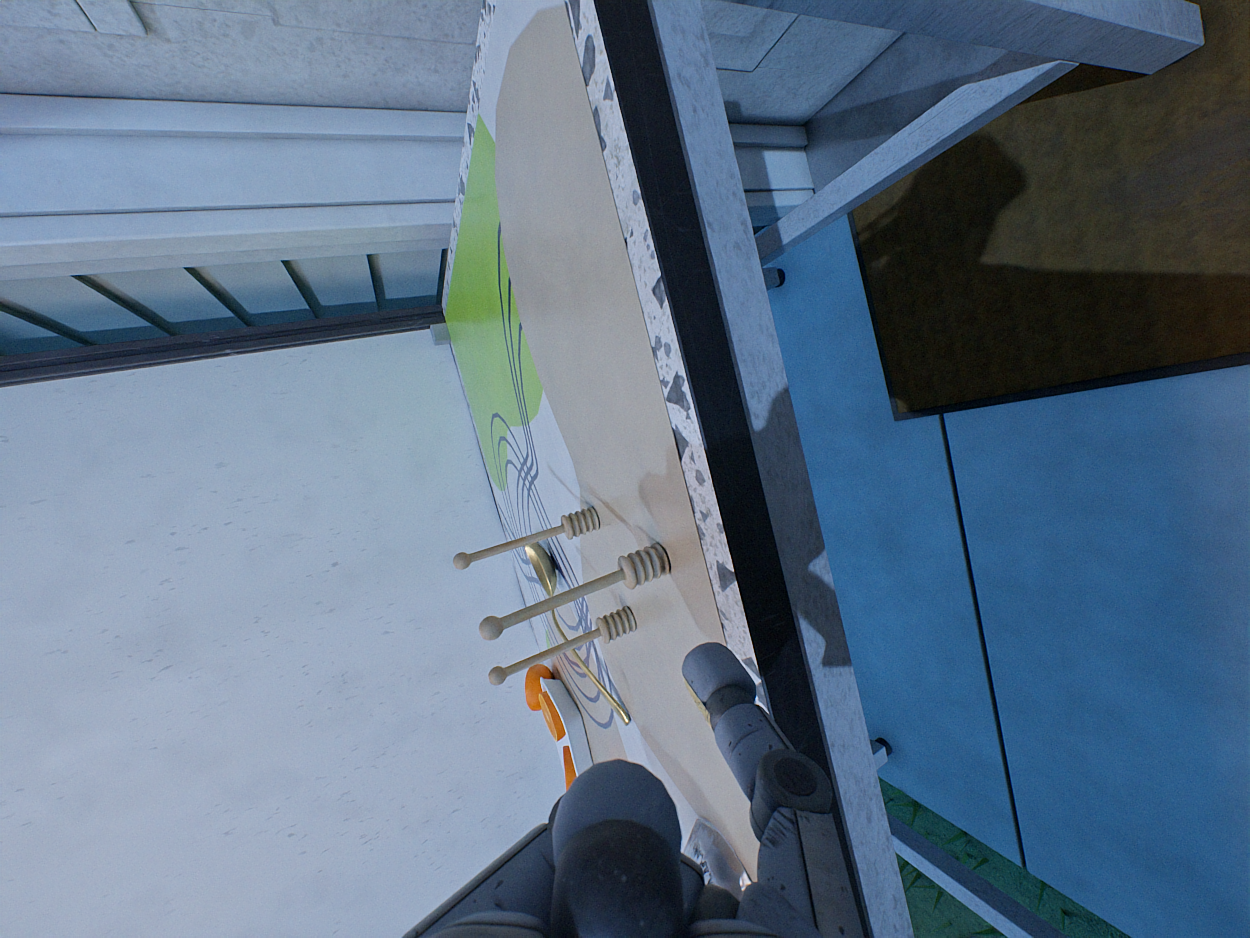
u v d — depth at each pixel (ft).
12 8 1.319
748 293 0.779
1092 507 2.266
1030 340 2.276
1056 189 2.053
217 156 1.812
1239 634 1.950
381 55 1.776
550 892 0.358
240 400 2.314
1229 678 2.010
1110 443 2.146
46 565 2.022
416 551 2.621
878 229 2.776
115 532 2.111
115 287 2.153
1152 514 2.086
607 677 1.544
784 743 0.501
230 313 2.655
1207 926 2.306
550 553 1.809
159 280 2.162
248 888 2.265
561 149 0.835
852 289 3.061
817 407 3.569
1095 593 2.346
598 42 0.657
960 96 1.717
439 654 2.648
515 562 2.700
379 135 2.013
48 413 2.046
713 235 0.753
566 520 1.161
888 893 0.873
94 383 2.113
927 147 1.853
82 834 2.036
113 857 2.076
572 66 0.729
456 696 2.659
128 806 2.101
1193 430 1.911
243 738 2.282
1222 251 1.709
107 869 2.071
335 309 3.020
